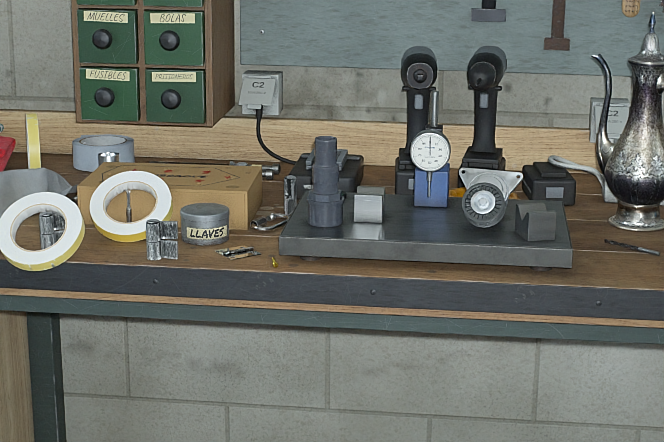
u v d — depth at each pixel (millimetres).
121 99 2141
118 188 1893
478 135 2145
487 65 2026
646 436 2418
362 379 2454
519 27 2206
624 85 2242
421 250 1726
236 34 2299
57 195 1795
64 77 2359
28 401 2457
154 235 1754
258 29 2261
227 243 1845
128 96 2138
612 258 1794
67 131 2366
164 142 2350
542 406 2426
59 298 1820
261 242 1851
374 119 2312
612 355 2382
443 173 1878
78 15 2110
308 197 1795
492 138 2146
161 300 1754
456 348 2414
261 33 2261
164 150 2354
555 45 2188
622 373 2389
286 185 1998
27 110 2373
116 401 2530
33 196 1797
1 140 2259
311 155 2131
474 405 2442
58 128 2366
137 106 2142
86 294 1765
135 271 1743
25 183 2046
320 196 1777
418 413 2460
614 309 1677
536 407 2428
